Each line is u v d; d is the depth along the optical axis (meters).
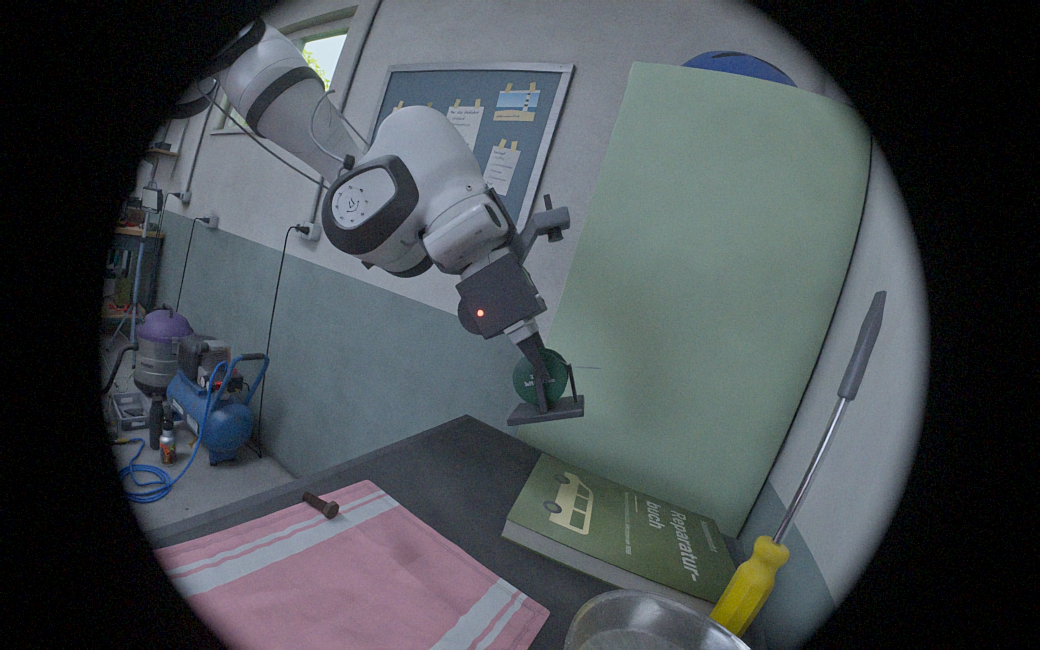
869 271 0.387
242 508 0.268
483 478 0.428
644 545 0.348
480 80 1.175
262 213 1.710
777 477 0.472
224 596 0.186
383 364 1.395
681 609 0.248
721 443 0.525
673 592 0.296
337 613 0.209
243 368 1.813
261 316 1.725
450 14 1.228
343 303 1.474
